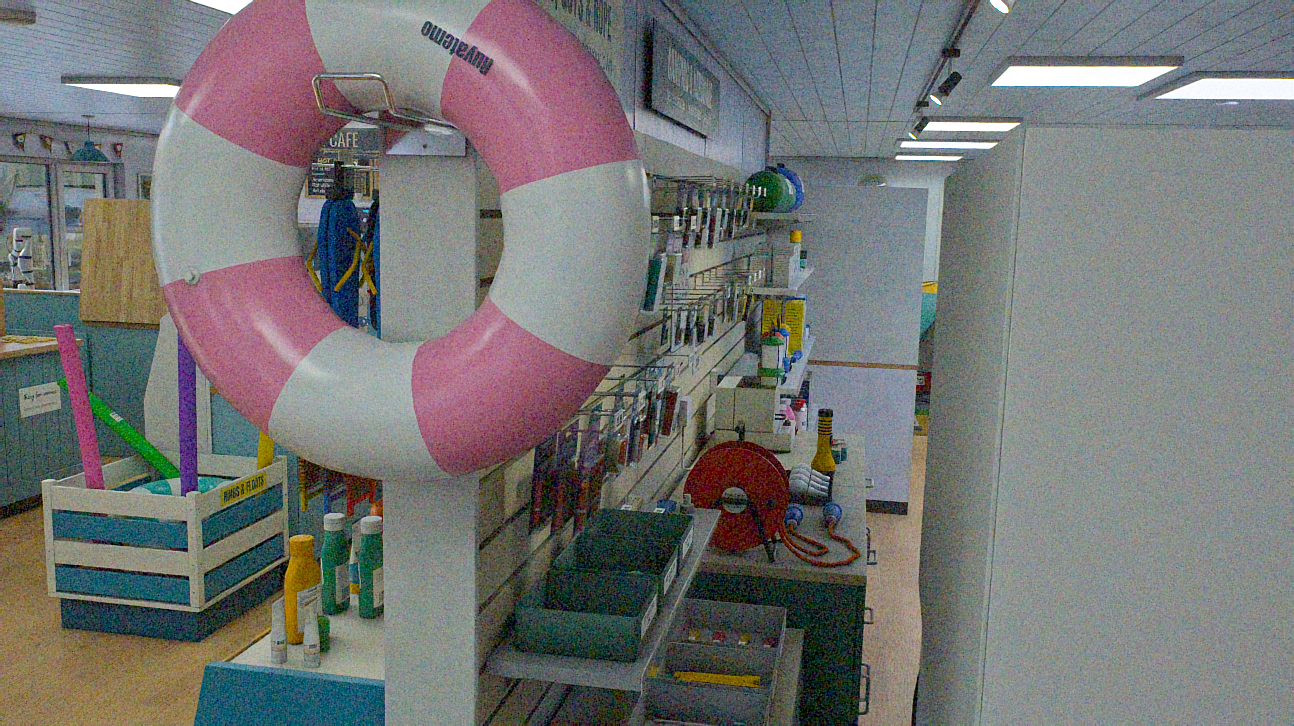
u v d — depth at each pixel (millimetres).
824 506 2993
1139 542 1109
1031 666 1151
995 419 1146
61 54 4519
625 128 1319
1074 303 1090
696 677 2174
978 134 7478
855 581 2552
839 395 6292
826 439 3523
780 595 2593
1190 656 1114
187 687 3846
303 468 1704
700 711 2028
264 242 1405
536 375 1315
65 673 3933
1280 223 1040
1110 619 1126
